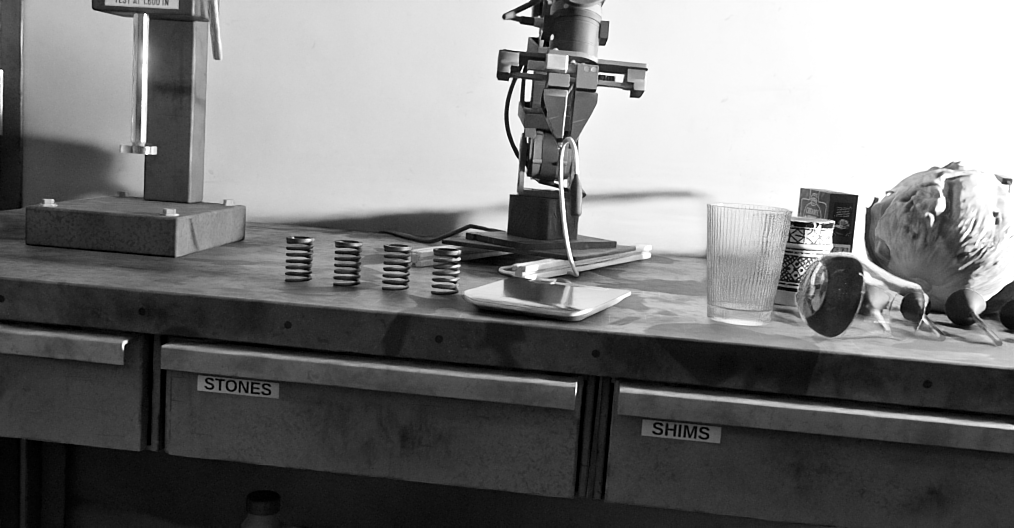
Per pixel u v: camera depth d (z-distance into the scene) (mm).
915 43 1630
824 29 1645
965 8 1615
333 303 1064
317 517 1858
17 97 1828
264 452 1088
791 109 1667
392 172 1764
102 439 1110
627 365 1015
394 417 1064
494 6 1708
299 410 1077
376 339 1044
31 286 1086
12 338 1072
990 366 971
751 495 1026
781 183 1683
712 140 1689
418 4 1724
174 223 1299
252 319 1059
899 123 1648
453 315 1042
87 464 1904
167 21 1464
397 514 1837
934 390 979
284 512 1865
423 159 1754
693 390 1012
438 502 1825
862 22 1637
